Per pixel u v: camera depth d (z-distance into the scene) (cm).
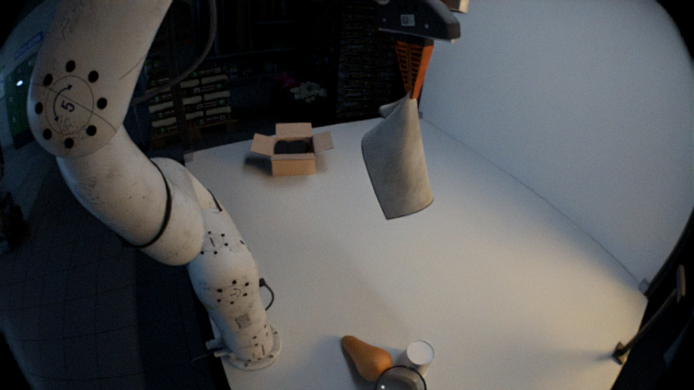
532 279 70.9
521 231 87.5
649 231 60.7
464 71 124.9
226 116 302.5
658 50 40.8
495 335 57.5
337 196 97.3
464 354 54.1
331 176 106.7
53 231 162.0
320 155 118.6
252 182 100.7
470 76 122.7
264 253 75.1
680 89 36.2
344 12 256.4
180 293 145.9
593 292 64.9
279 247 77.3
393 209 54.8
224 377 47.4
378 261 75.7
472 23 111.4
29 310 97.3
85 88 11.6
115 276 145.5
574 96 81.2
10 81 198.9
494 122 118.3
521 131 106.9
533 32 87.4
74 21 9.1
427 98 152.3
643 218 63.2
